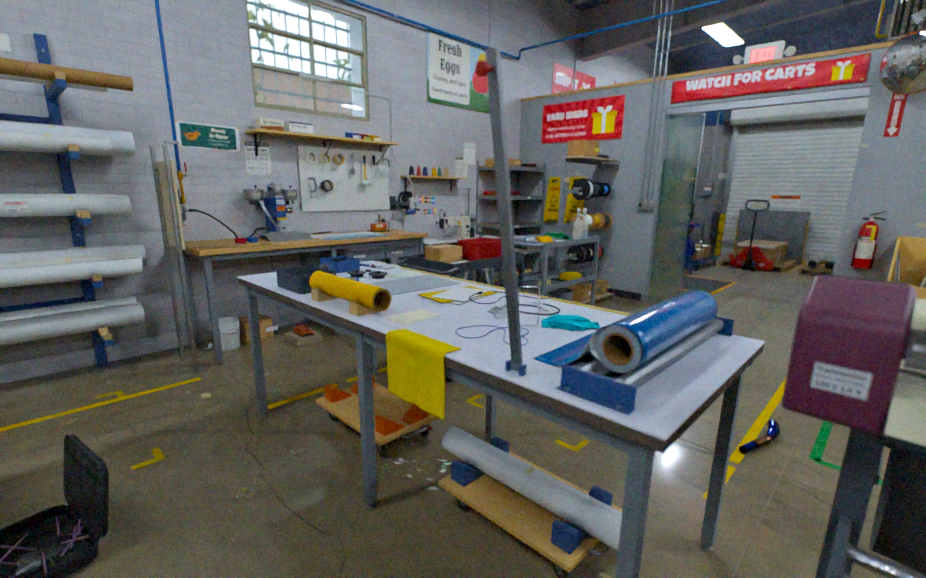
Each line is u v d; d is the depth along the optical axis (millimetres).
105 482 1651
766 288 6650
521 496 1870
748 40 8754
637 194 5572
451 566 1675
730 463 2339
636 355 1140
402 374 1570
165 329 3784
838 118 8358
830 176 8546
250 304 2553
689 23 6285
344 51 4542
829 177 8562
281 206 3984
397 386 1608
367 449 1887
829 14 7631
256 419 2705
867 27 7930
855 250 4236
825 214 8674
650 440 974
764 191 9307
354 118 4709
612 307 5431
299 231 4473
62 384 3134
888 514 1101
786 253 9106
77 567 1617
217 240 3868
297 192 4390
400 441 2495
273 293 2244
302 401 2940
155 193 3570
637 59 8759
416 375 1523
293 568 1656
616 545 1540
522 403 1246
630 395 1055
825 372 923
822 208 8697
